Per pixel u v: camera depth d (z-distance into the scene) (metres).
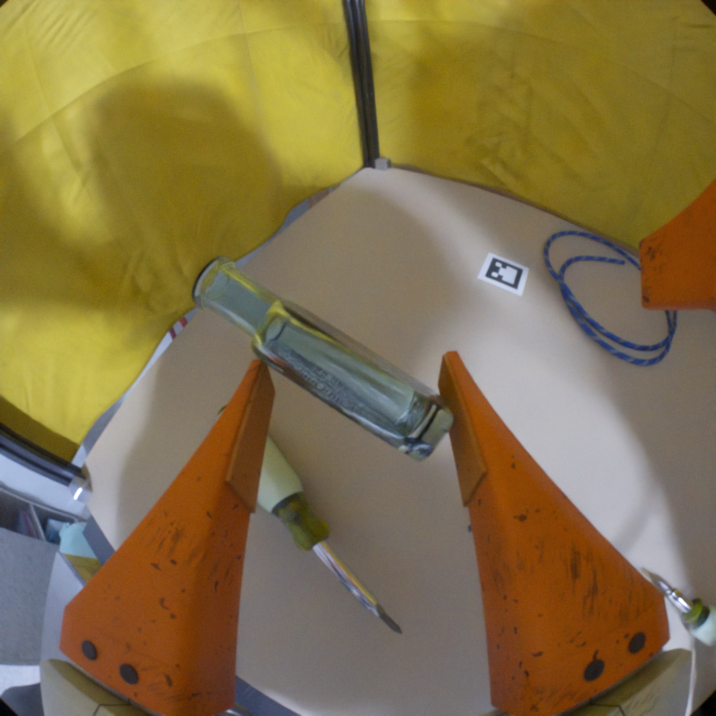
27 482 0.604
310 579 0.167
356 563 0.172
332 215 0.380
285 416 0.236
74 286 0.176
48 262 0.145
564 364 0.232
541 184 0.342
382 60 0.300
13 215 0.099
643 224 0.274
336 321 0.281
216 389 0.255
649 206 0.248
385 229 0.352
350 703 0.107
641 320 0.246
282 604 0.157
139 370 0.270
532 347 0.245
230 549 0.054
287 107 0.293
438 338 0.261
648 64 0.096
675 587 0.083
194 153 0.229
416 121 0.376
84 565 0.268
